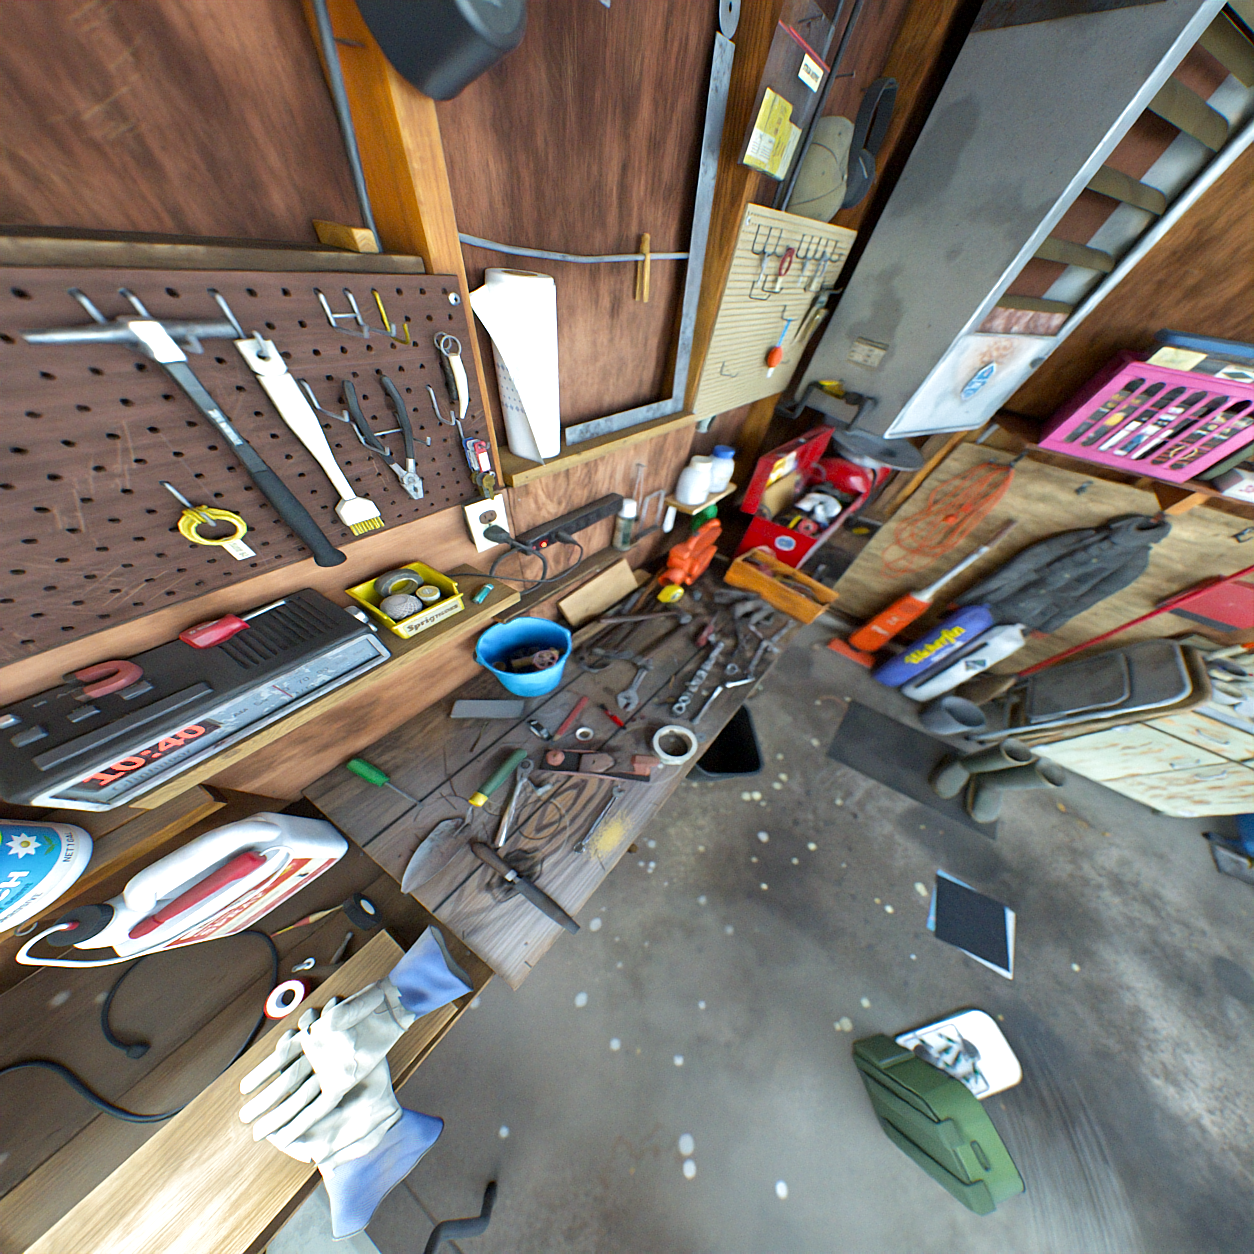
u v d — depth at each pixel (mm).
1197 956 1486
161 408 325
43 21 245
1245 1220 1065
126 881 728
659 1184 1003
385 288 381
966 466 1611
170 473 354
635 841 1550
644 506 1074
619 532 1029
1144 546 1433
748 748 1584
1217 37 647
